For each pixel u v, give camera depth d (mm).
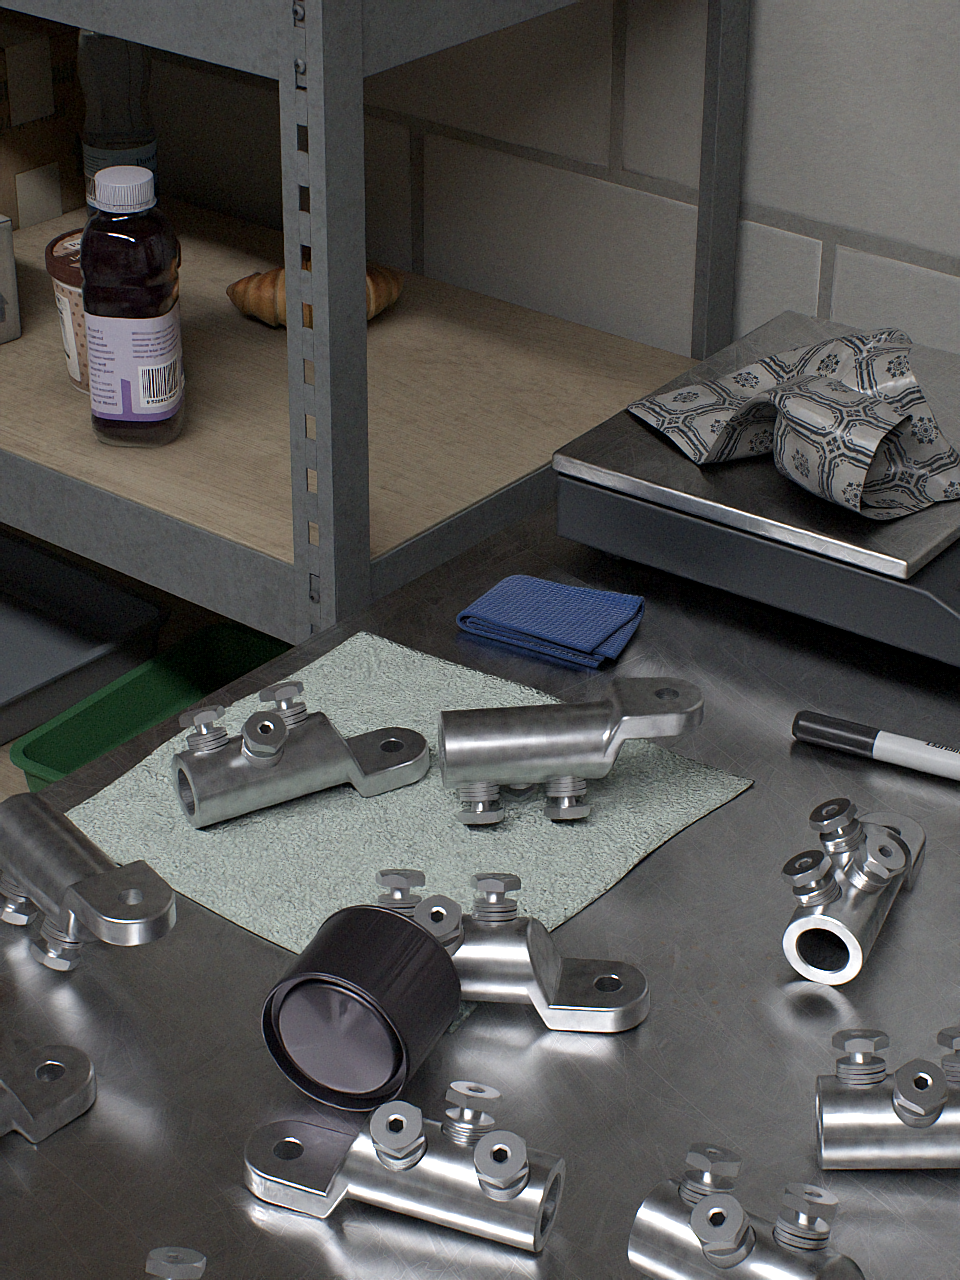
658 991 1302
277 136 2266
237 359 2035
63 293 1936
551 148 2079
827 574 1586
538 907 1362
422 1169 1129
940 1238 1148
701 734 1516
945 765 1466
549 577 1682
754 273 2001
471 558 1704
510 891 1375
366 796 1450
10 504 1911
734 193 1955
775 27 1906
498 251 2157
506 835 1421
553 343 2067
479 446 1900
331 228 1600
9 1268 1128
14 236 2263
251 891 1373
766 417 1628
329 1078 1219
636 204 2048
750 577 1622
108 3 1644
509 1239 1126
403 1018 1188
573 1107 1224
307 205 2275
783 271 1983
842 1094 1169
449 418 1942
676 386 1759
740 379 1731
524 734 1404
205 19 1596
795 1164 1190
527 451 1893
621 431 1696
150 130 2215
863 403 1573
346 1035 1201
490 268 2170
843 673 1578
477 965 1264
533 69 2060
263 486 1840
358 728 1517
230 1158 1191
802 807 1449
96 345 1855
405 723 1522
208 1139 1203
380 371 2016
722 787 1463
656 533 1652
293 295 1637
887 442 1576
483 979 1265
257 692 1551
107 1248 1139
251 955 1326
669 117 1996
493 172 2128
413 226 2208
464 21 1641
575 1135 1207
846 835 1331
